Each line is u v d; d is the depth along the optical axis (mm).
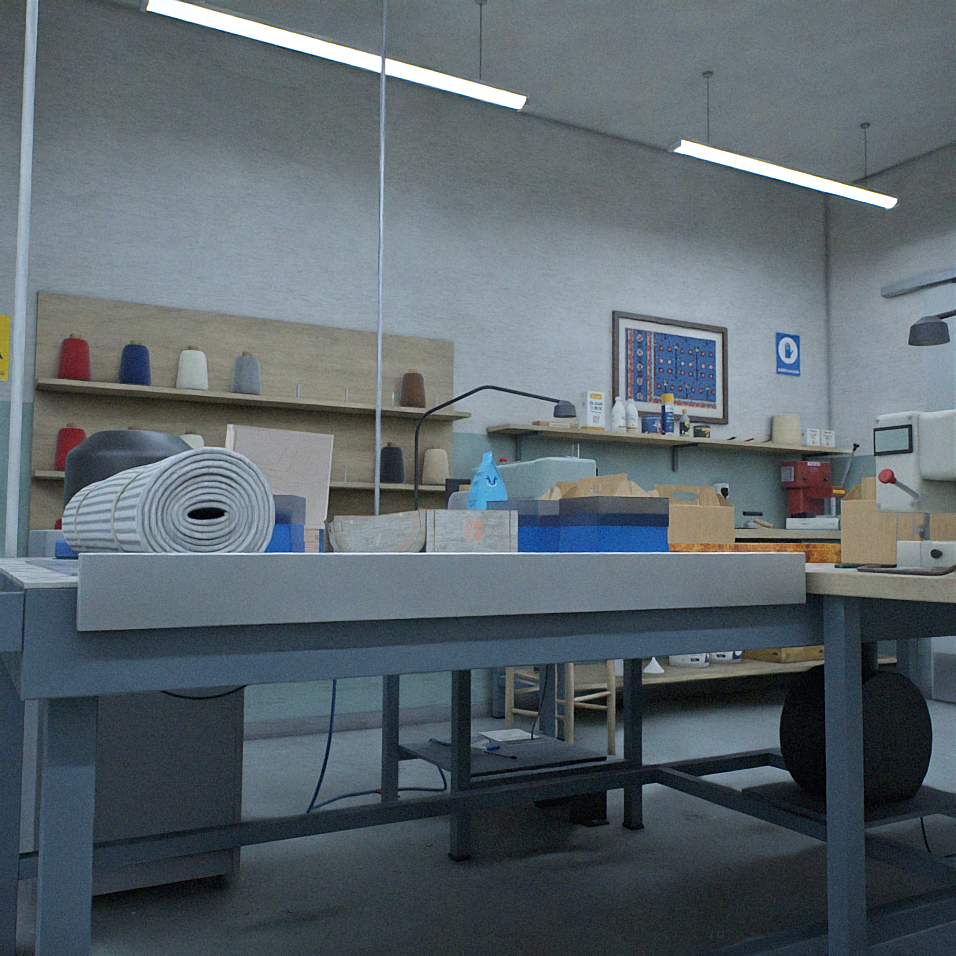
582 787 2561
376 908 2171
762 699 5061
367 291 4322
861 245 5622
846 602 1478
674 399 5169
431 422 4427
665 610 1377
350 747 3829
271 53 4157
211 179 3998
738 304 5456
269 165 4126
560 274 4854
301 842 2636
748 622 1456
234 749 2300
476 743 2841
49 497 3612
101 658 1001
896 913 1656
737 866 2470
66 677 983
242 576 1060
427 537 1408
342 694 4163
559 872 2415
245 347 4013
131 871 2171
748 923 2103
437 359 4460
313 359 4159
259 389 3903
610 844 2639
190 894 2247
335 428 4192
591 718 4488
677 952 1953
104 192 3785
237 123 4066
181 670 1040
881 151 5242
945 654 4991
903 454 1637
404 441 4354
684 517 2364
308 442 1826
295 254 4163
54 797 1008
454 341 4530
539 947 1971
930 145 5158
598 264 4976
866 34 4033
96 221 3764
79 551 1695
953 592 1293
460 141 4604
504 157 4724
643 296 5114
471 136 4636
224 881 2307
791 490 5412
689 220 5305
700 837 2708
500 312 4665
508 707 3712
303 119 4214
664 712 4658
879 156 5311
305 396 4132
